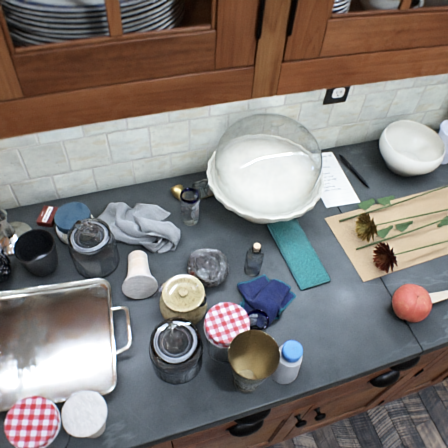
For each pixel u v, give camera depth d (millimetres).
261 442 1423
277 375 826
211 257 961
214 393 826
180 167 1149
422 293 906
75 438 758
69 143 974
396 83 1153
